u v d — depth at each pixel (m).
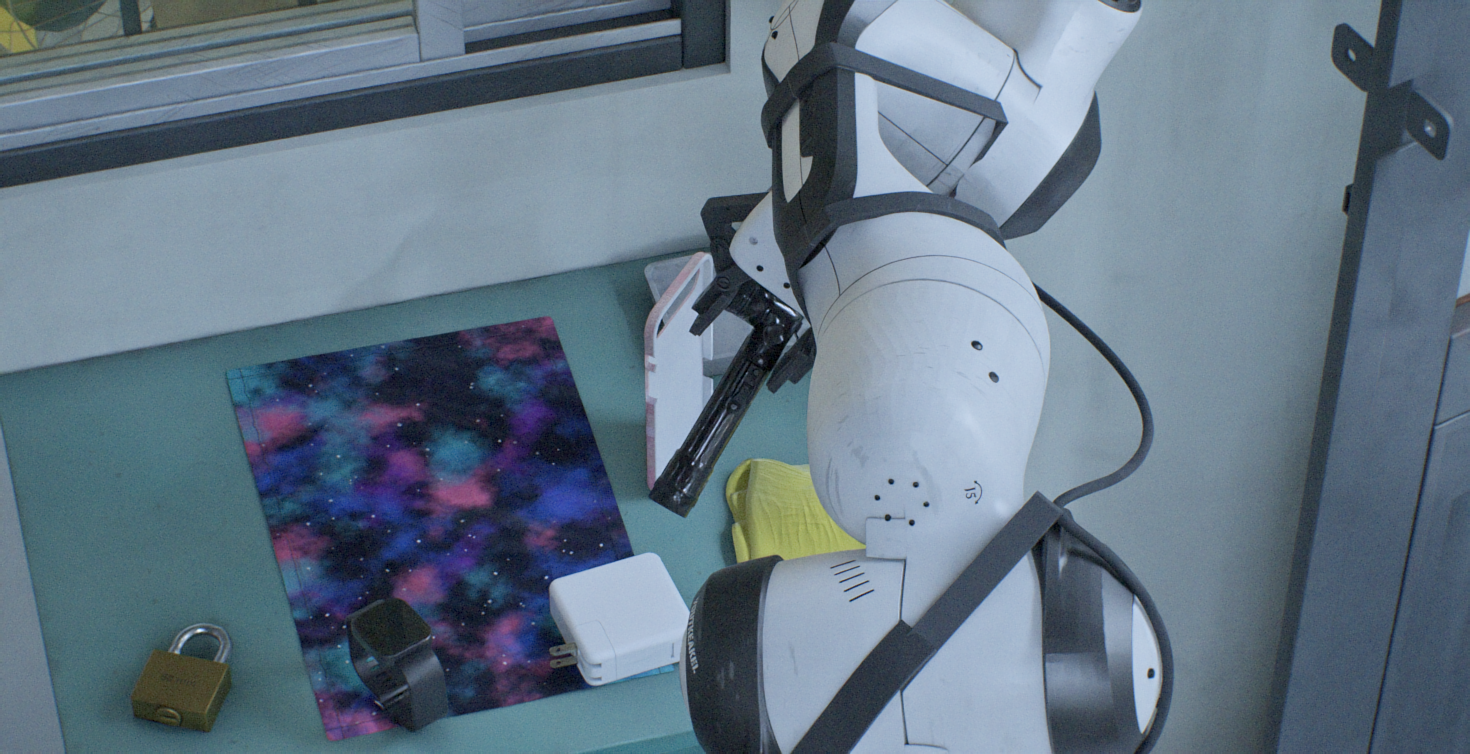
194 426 2.463
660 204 2.561
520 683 2.300
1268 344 2.832
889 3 1.937
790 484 2.395
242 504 2.412
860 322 1.730
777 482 2.398
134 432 2.459
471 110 2.466
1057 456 2.856
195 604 2.349
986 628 1.651
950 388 1.680
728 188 2.567
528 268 2.569
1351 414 2.531
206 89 2.408
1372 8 2.613
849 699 1.654
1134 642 1.656
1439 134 2.327
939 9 1.957
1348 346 2.476
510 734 2.273
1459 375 2.581
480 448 2.447
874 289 1.753
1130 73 2.594
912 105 1.939
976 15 2.021
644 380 2.496
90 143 2.401
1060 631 1.644
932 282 1.742
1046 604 1.649
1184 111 2.634
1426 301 2.499
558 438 2.454
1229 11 2.578
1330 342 2.535
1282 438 2.914
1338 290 2.500
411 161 2.473
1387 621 2.746
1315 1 2.594
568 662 2.300
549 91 2.476
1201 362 2.825
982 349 1.709
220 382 2.493
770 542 2.374
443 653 2.318
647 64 2.483
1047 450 2.848
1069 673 1.641
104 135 2.402
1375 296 2.455
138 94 2.395
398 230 2.512
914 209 1.790
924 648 1.647
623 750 2.272
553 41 2.453
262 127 2.431
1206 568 3.001
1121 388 2.821
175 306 2.505
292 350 2.516
